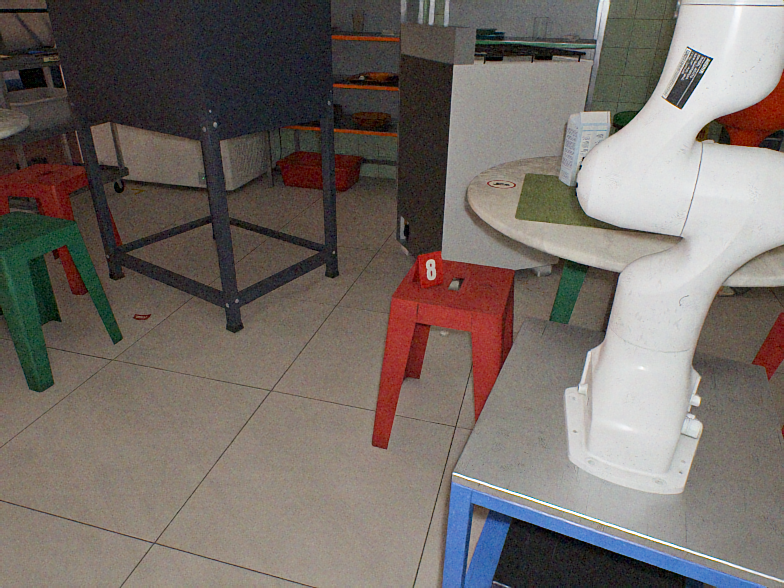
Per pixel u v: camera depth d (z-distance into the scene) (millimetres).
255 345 2051
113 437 1611
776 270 915
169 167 3618
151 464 1521
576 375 902
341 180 3662
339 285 2496
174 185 3777
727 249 629
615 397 719
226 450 1573
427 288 1458
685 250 673
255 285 2188
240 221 2813
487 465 723
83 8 1908
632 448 697
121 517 1365
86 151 2239
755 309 2360
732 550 616
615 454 708
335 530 1341
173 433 1630
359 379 1878
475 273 1544
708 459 740
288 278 2299
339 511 1391
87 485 1452
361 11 3558
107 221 2392
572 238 1025
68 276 2346
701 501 677
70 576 1224
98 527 1340
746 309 2359
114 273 2486
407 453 1574
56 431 1629
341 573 1241
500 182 1336
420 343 1805
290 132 4053
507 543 938
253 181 3891
